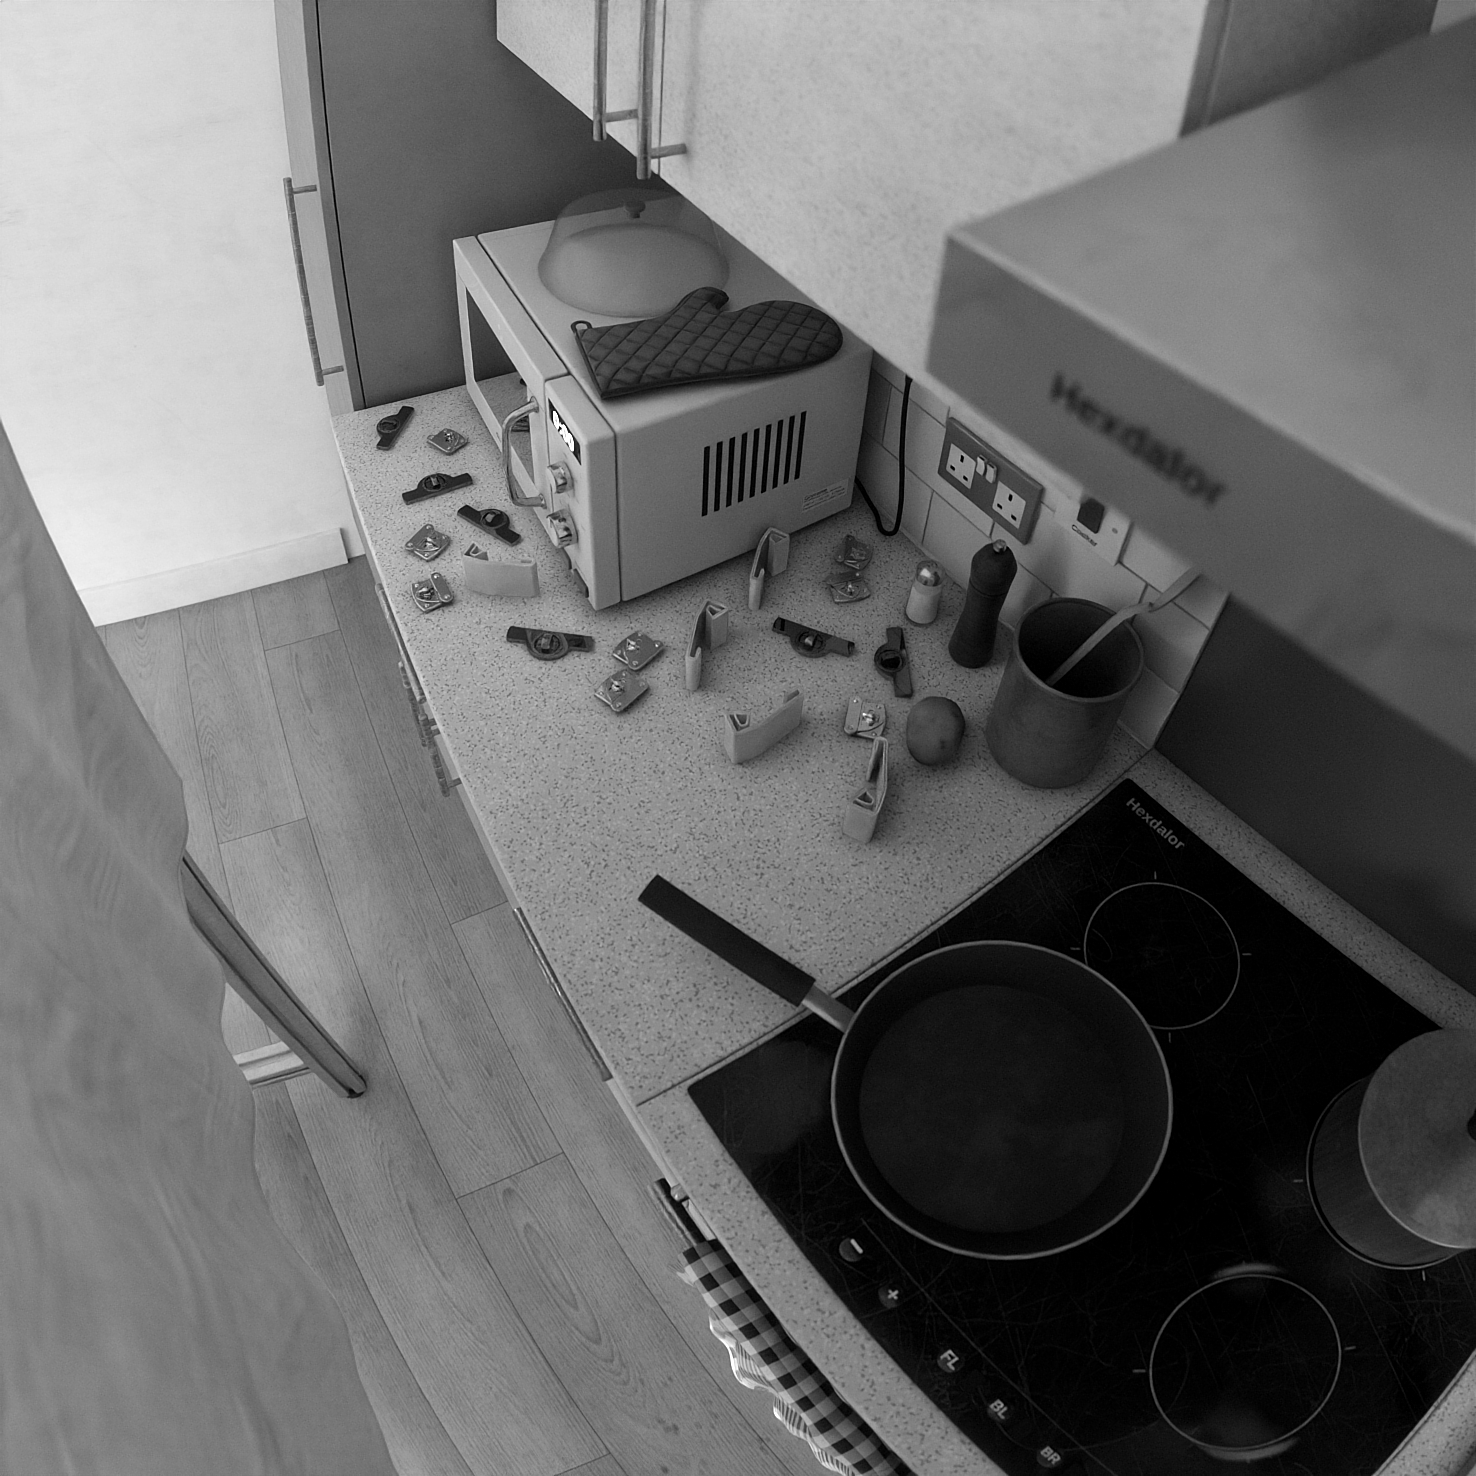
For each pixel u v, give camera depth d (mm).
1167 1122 430
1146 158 294
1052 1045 524
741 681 889
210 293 1614
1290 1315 285
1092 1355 283
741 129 697
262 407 1743
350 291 1186
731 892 660
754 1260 363
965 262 299
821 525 1130
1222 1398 233
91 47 1363
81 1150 192
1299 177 263
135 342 1542
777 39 641
